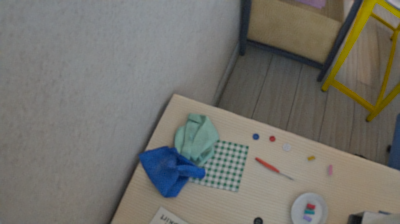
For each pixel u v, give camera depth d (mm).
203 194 643
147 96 658
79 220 489
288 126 1511
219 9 1008
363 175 641
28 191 318
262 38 1574
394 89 1161
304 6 1258
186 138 687
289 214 610
